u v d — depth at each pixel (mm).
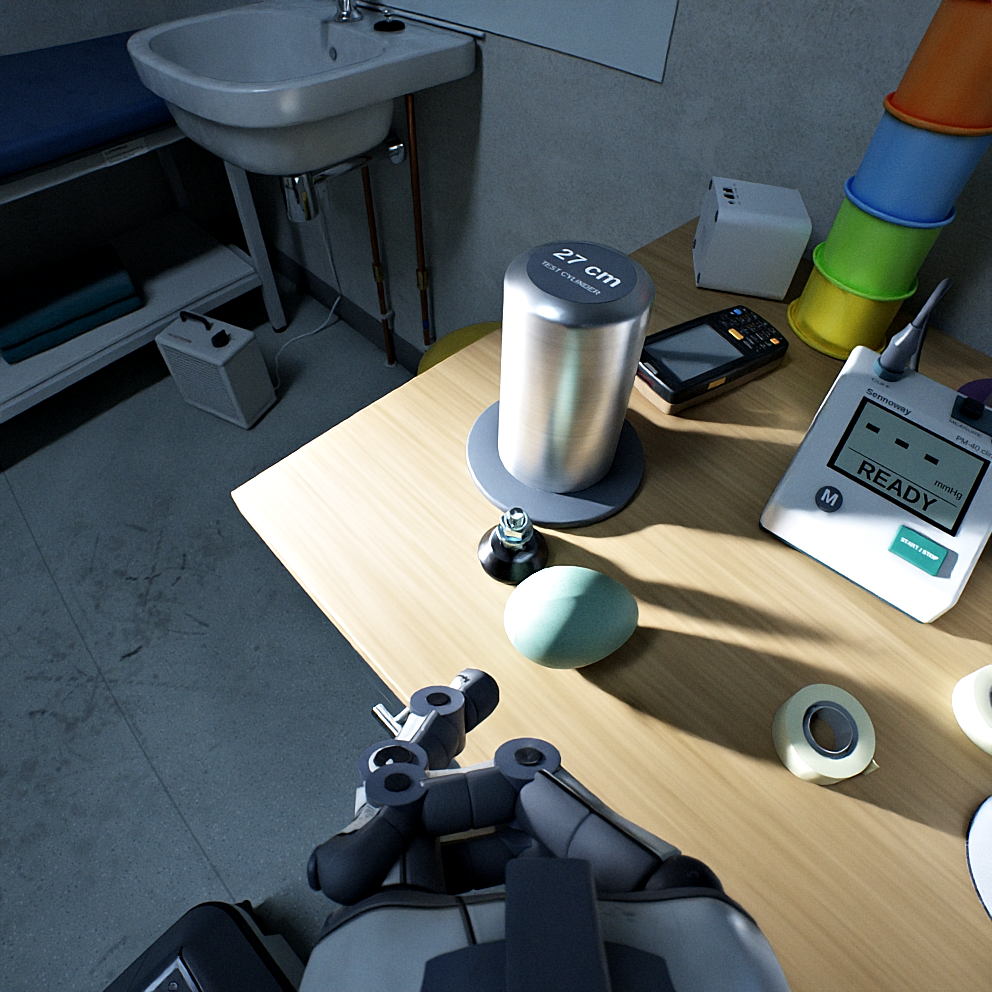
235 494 433
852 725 317
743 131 623
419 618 376
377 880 121
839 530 367
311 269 1705
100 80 1157
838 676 351
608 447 401
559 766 148
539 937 79
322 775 993
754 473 448
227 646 1132
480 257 1113
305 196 1001
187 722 1039
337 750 1020
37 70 1206
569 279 322
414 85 772
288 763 1003
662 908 99
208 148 841
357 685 1092
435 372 511
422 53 750
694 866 114
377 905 104
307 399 1535
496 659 361
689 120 662
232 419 1450
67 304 1317
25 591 1190
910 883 281
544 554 394
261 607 1184
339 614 377
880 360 394
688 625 374
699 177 698
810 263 633
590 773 320
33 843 902
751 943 96
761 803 308
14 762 979
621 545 409
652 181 751
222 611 1176
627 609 331
